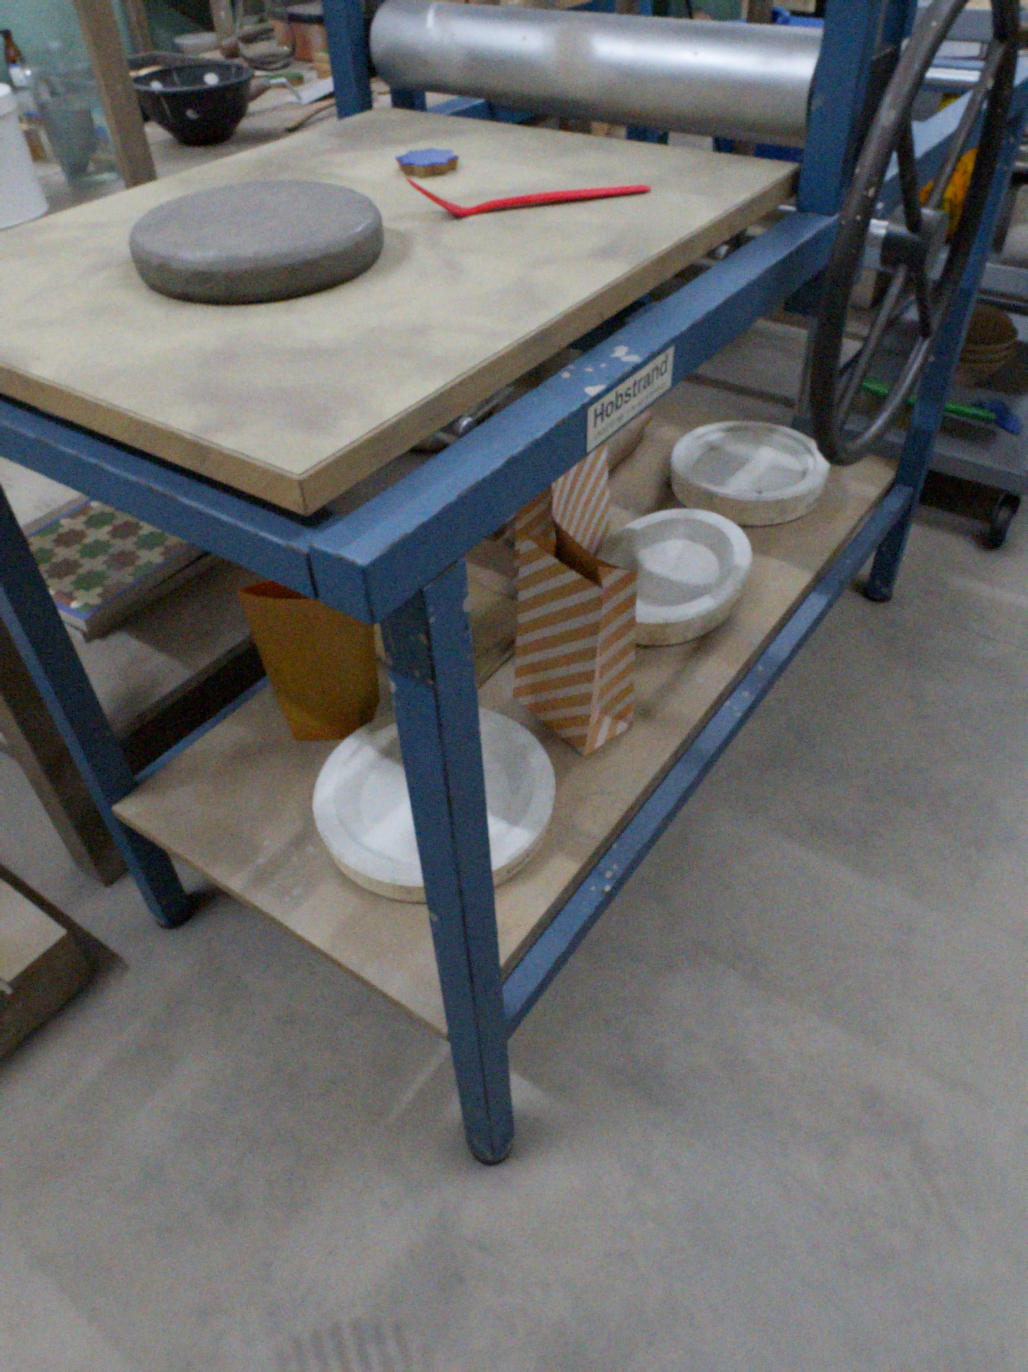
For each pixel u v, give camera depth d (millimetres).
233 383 561
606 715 1171
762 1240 1001
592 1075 1136
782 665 1303
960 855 1348
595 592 1015
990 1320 942
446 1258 999
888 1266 979
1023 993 1192
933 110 2434
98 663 1374
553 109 1158
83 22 893
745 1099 1109
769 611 1348
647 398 658
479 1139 1032
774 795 1440
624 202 780
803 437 1591
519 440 560
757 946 1254
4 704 1120
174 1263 1005
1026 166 1999
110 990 1241
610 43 876
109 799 1121
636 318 684
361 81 1034
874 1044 1151
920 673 1623
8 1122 1120
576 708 1133
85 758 1073
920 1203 1021
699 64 838
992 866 1332
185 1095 1136
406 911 1006
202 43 3241
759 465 1606
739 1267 983
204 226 672
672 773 1157
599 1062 1147
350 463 507
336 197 710
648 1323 951
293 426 519
